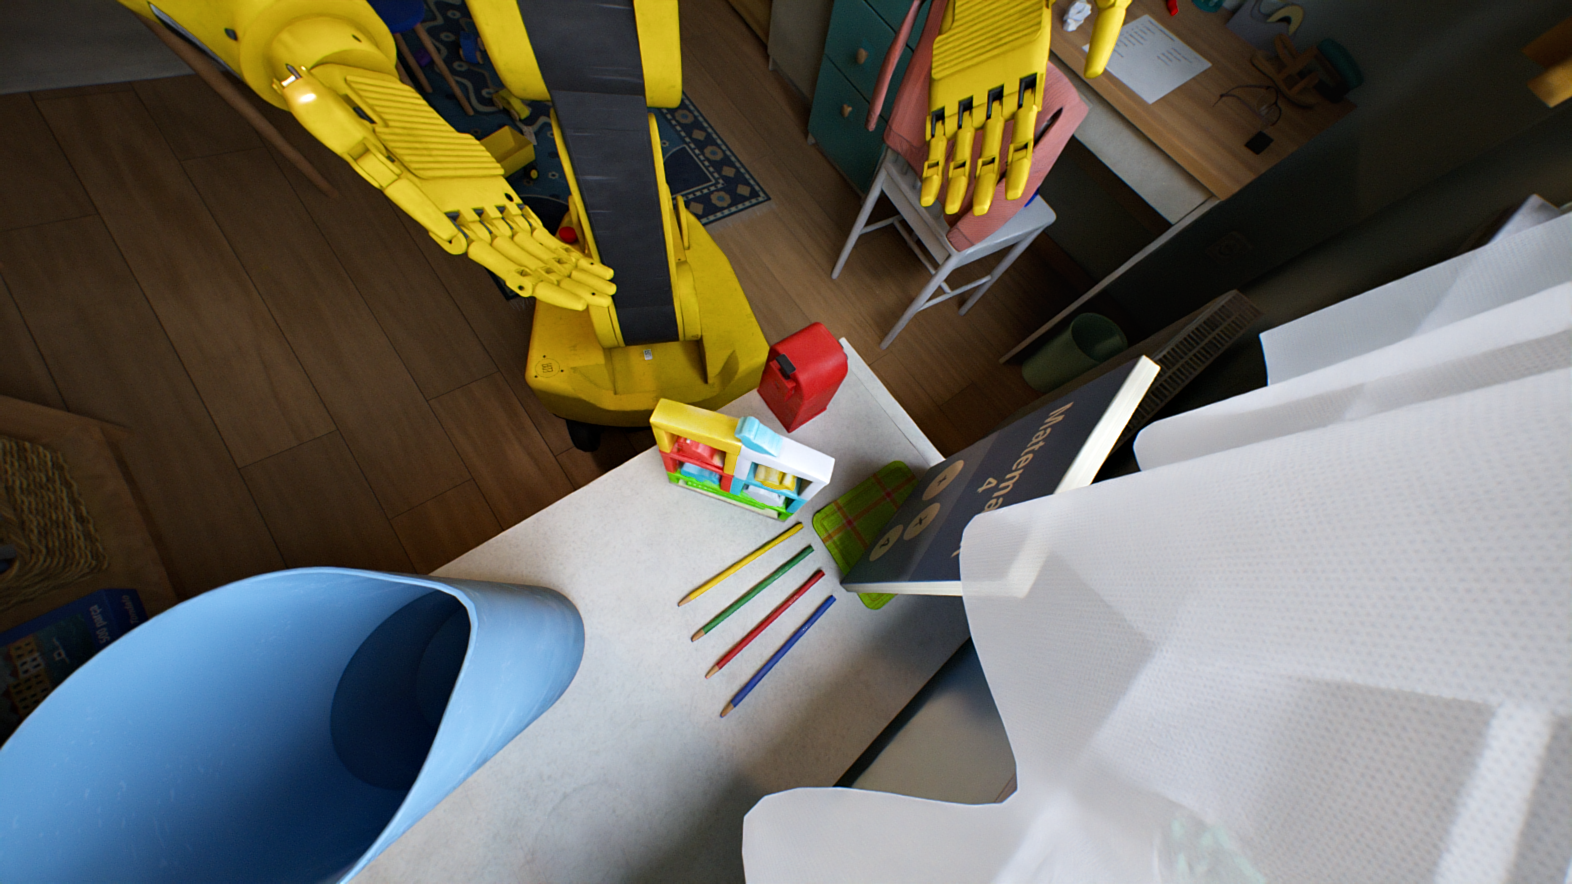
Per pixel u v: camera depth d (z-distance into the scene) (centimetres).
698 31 195.4
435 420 117.8
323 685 27.1
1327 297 79.7
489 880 34.2
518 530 42.6
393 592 27.2
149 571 91.5
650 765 38.1
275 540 102.9
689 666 41.2
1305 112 107.6
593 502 44.7
